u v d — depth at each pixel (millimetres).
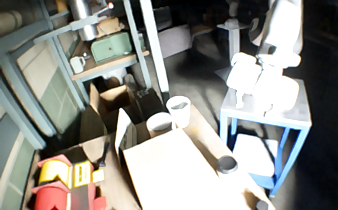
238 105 458
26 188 550
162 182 435
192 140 711
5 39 263
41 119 772
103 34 1930
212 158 624
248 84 437
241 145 1266
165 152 513
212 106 2182
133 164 496
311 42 2981
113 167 664
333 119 1578
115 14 10883
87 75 1612
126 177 619
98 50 1599
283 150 1472
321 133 1491
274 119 763
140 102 1526
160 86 909
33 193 521
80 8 855
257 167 1109
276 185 1022
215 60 3183
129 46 1682
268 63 453
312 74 2265
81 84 1626
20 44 821
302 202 1056
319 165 1242
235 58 444
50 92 1090
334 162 1210
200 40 4190
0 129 488
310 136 1504
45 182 486
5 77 634
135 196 552
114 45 1628
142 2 676
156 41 783
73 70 1629
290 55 348
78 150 766
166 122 660
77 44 2332
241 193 494
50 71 1180
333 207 934
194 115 829
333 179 1100
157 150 524
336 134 1423
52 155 743
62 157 583
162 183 432
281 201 1117
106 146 762
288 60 354
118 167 661
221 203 375
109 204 537
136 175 464
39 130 814
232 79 440
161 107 1419
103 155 722
